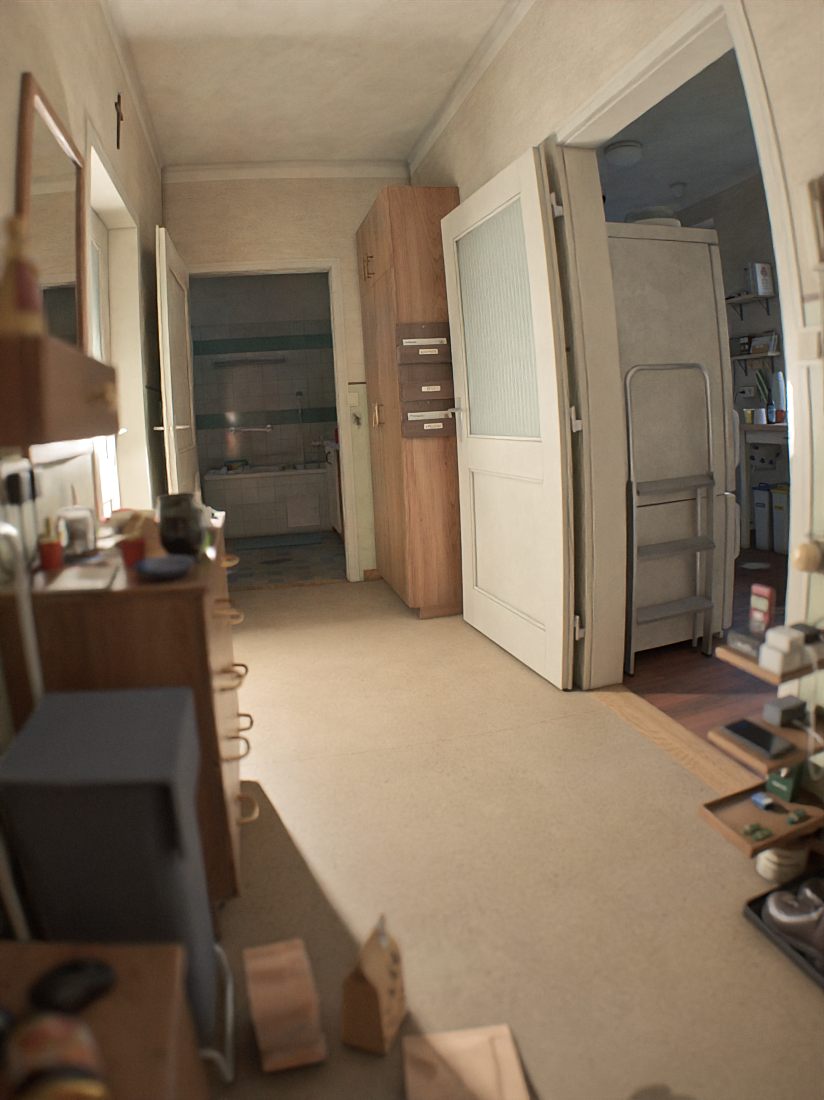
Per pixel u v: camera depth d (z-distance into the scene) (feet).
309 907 3.746
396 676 7.846
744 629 3.518
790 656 3.014
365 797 5.142
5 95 3.549
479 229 8.471
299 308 20.788
